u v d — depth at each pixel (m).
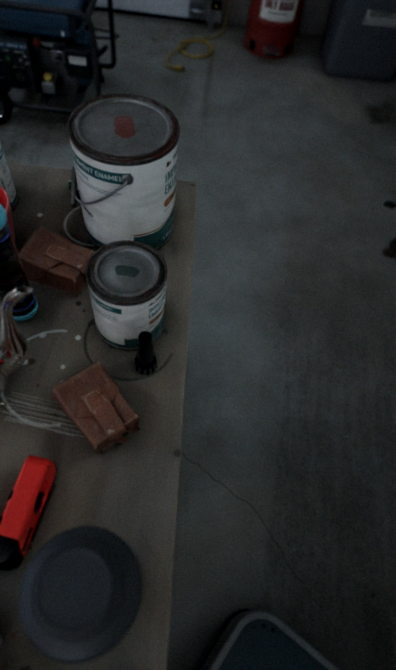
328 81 2.491
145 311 0.593
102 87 2.280
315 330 1.619
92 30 1.734
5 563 0.474
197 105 2.269
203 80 2.391
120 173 0.614
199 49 2.550
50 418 0.605
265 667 0.885
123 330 0.621
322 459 1.374
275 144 2.159
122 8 2.658
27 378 0.632
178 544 1.218
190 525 1.245
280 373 1.516
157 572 0.522
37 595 0.318
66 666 0.470
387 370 1.558
